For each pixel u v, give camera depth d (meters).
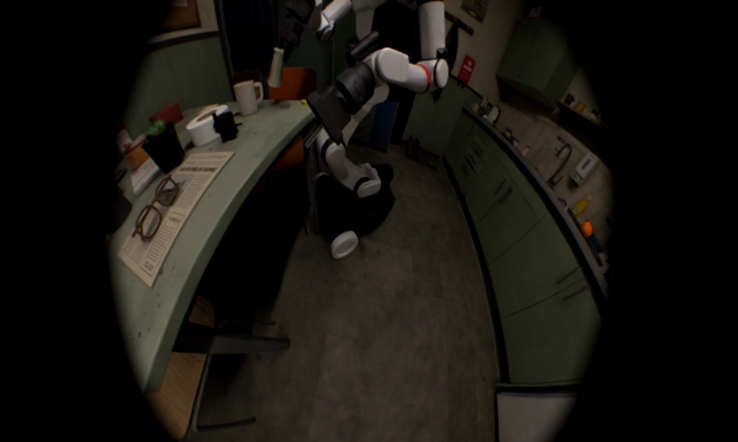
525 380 0.377
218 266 0.704
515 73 0.757
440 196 1.618
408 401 0.557
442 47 0.284
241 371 0.467
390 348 0.714
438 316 0.851
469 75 1.193
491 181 1.045
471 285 1.023
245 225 0.923
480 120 1.162
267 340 0.395
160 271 0.088
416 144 1.960
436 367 0.667
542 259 0.485
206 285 0.612
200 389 0.167
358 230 0.966
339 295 0.834
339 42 1.040
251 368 0.495
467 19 0.808
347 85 0.244
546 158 0.673
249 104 0.357
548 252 0.448
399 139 2.018
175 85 0.326
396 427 0.477
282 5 0.821
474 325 0.830
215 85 0.622
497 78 1.077
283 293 0.760
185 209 0.145
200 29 0.322
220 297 0.571
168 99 0.313
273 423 0.389
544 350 0.333
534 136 0.789
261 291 0.726
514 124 1.045
